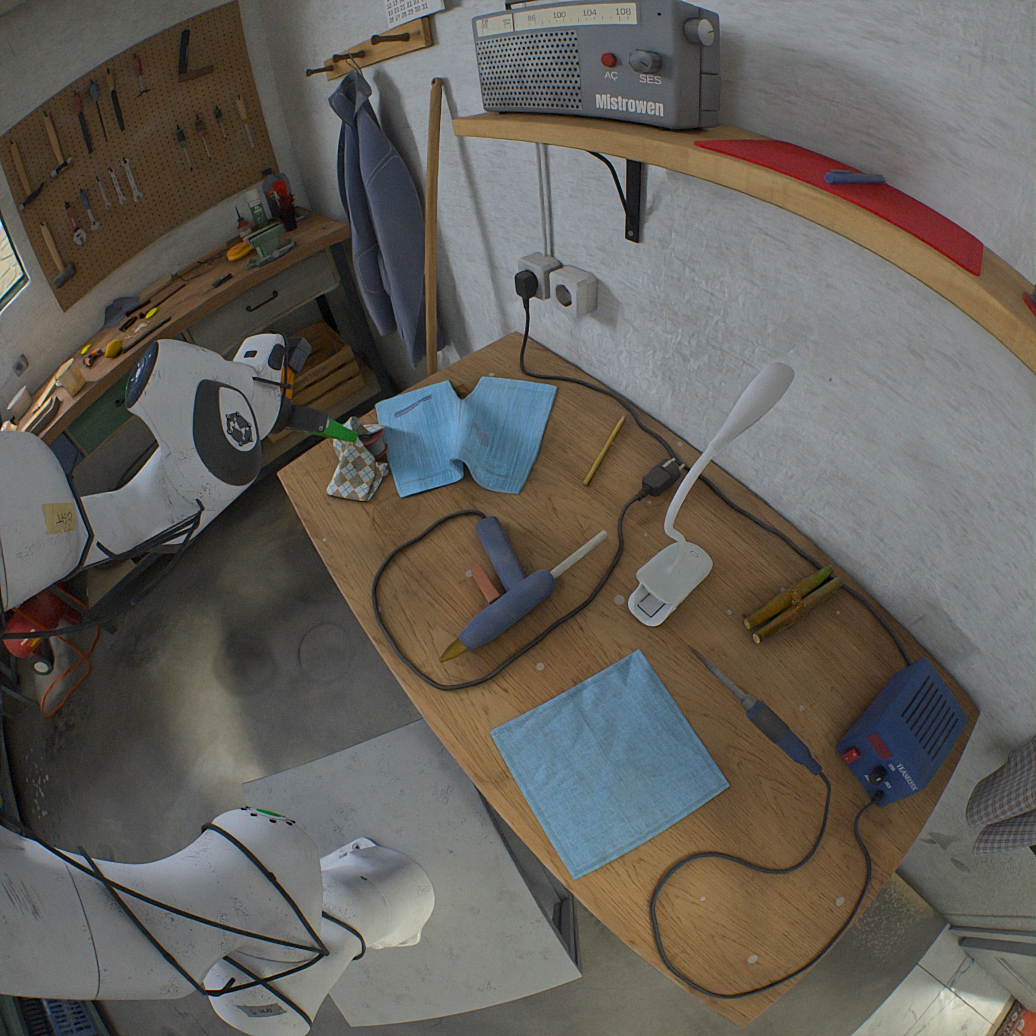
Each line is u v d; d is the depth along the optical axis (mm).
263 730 1199
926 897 614
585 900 372
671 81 227
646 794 435
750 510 630
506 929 459
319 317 1925
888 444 413
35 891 57
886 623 497
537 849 411
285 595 1471
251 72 901
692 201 437
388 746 628
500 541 603
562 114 340
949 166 174
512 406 779
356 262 1030
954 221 207
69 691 1234
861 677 470
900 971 468
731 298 489
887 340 349
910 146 194
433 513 672
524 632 560
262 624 1411
